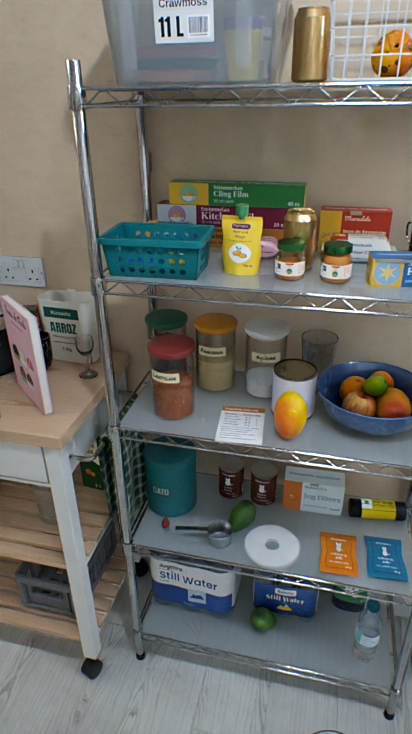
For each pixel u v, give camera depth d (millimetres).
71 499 1282
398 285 984
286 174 1207
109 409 1202
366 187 1178
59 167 1332
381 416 1161
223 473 1514
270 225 1193
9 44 1223
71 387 1351
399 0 955
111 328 1518
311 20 905
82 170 956
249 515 1409
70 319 1394
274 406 1243
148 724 1476
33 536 1476
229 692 1550
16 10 1186
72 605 1552
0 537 1482
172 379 1186
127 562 1438
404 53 822
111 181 1316
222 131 1198
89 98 1236
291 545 1384
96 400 1329
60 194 1365
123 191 1320
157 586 1624
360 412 1158
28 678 1596
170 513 1483
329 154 1165
